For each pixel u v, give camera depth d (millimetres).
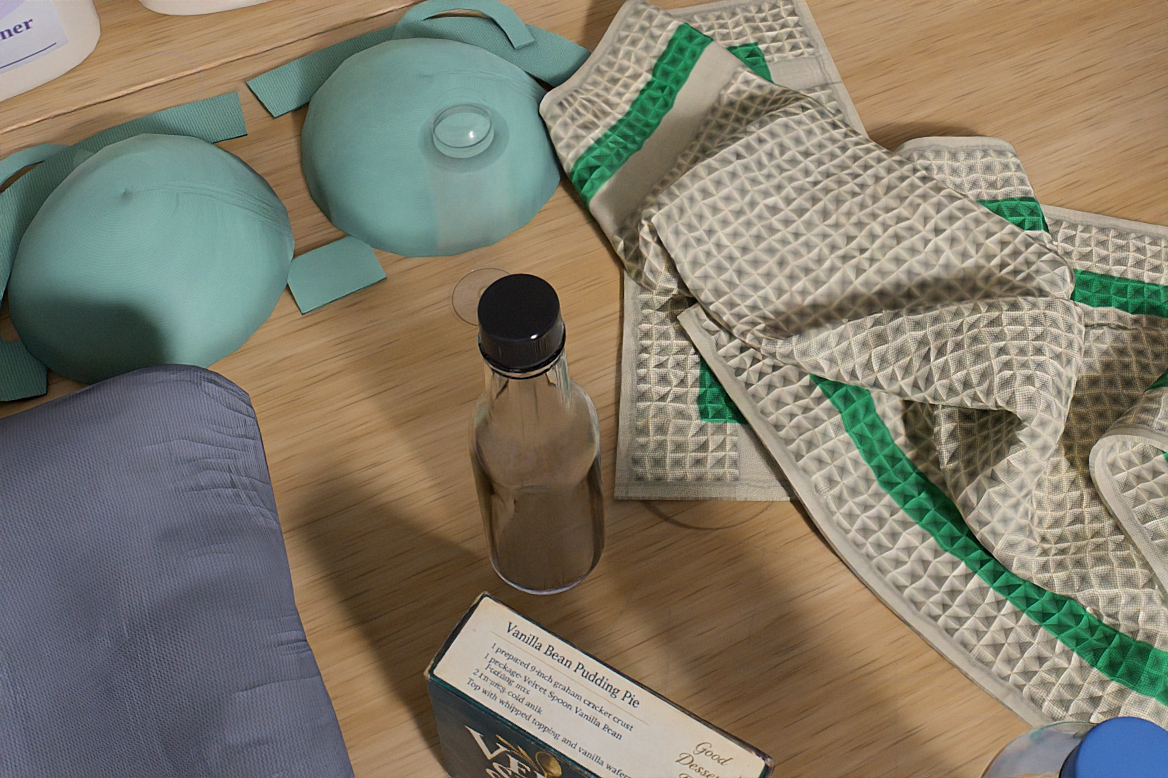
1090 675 547
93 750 464
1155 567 560
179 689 457
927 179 671
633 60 753
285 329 652
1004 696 542
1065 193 714
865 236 652
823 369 610
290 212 697
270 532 506
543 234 691
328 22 785
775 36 780
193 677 457
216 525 497
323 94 721
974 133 740
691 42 750
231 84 753
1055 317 600
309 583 571
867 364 603
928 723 539
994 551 567
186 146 678
